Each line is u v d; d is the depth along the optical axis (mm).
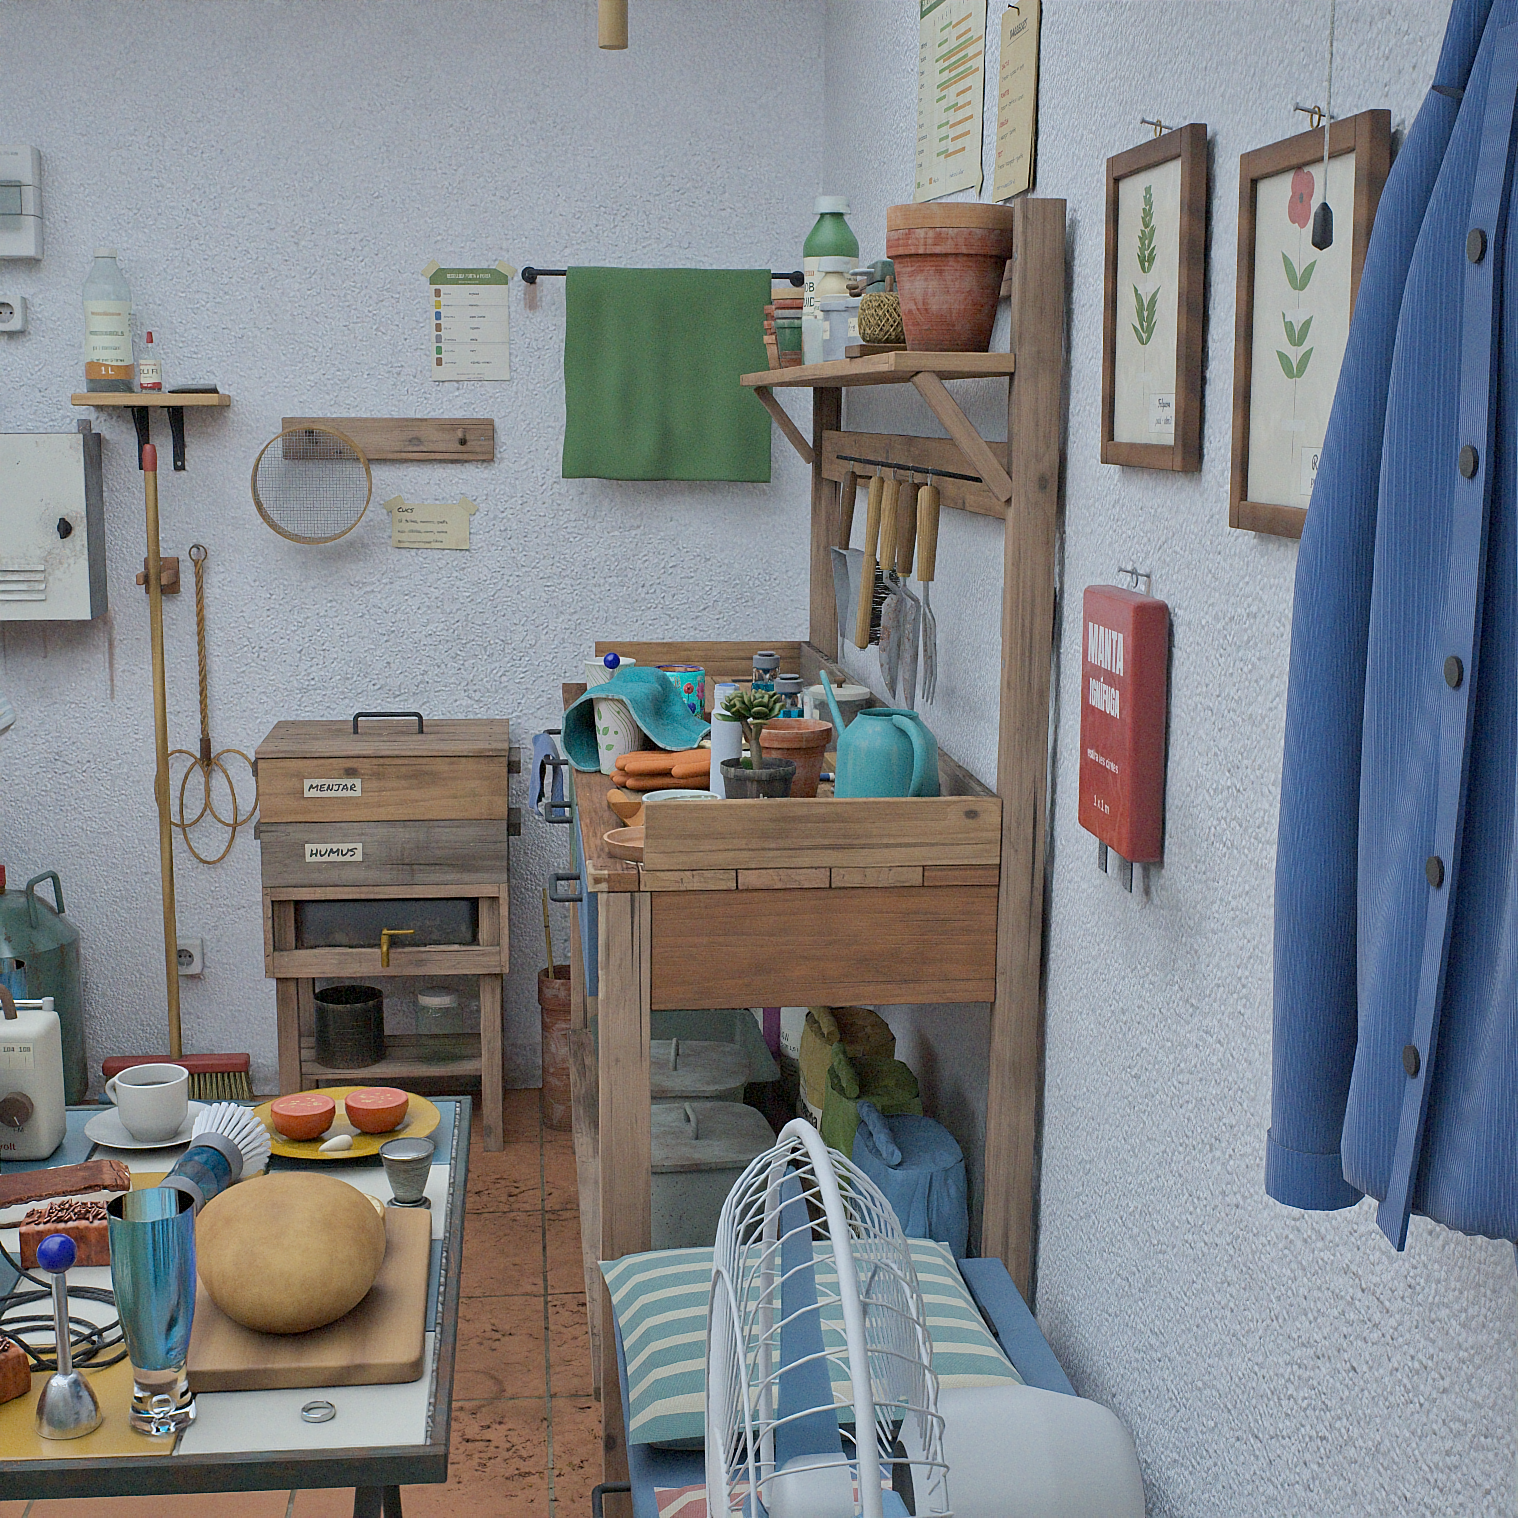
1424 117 995
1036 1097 2244
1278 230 1446
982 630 2483
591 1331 2405
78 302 3637
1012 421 2071
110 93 3579
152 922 3854
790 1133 936
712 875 2110
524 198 3696
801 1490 875
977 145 2462
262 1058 3927
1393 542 1006
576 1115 3146
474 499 3784
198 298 3659
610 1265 2038
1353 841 1084
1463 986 1005
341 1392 1301
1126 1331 1905
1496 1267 1168
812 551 3523
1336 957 1099
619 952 2113
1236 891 1600
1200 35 1654
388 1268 1451
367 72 3624
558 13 3644
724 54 3692
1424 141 995
